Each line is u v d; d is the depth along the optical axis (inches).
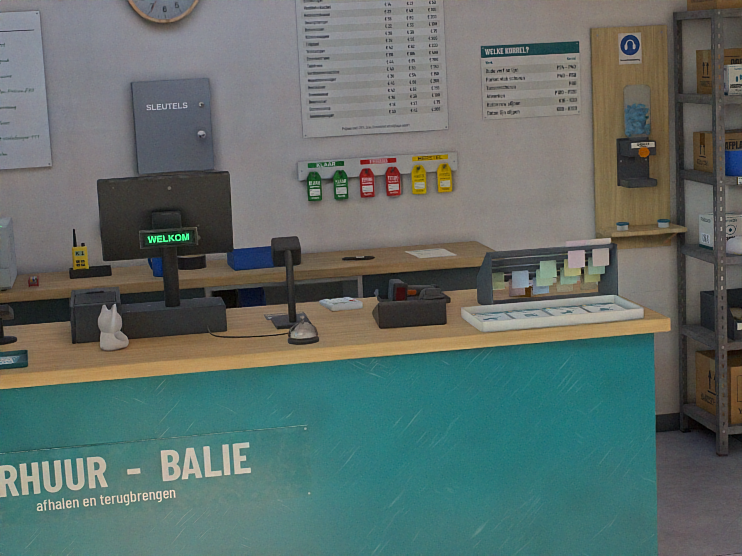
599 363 159.42
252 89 227.81
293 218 231.92
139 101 221.48
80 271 218.12
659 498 213.30
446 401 156.89
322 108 230.02
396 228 235.17
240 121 228.19
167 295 160.62
